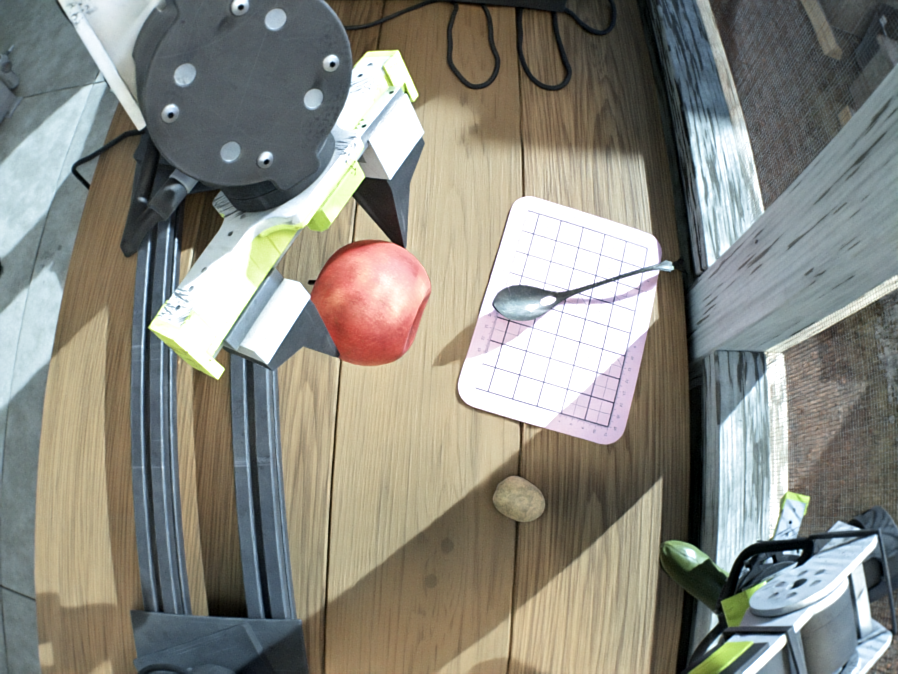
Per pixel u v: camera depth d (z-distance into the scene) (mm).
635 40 736
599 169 675
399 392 606
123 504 572
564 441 589
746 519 524
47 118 1761
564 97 705
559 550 559
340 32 155
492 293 631
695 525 696
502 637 534
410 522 569
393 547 562
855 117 311
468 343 619
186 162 154
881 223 294
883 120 279
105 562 552
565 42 732
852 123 316
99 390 608
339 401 604
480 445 590
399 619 541
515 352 613
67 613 532
